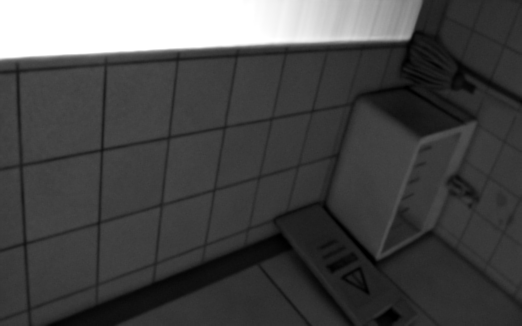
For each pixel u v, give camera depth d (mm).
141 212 1390
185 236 1569
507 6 1818
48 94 1044
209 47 139
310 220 1921
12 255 1165
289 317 1597
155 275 1558
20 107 1014
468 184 2057
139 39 122
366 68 1823
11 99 994
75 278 1335
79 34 111
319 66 1629
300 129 1720
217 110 1408
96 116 1150
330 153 1927
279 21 152
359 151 1880
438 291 1893
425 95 2061
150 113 1252
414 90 2078
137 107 1217
